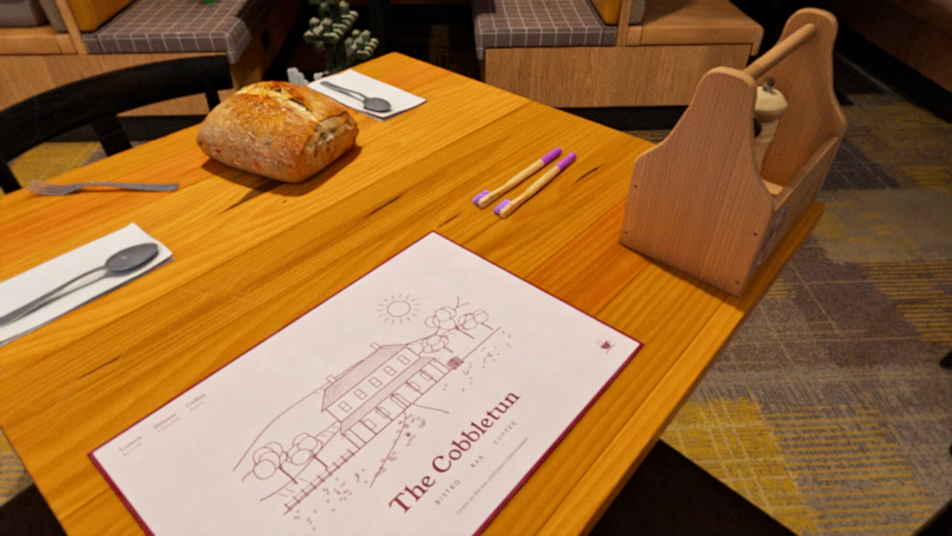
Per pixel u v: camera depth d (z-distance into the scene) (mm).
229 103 827
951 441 1372
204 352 592
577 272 688
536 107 1025
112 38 2184
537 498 474
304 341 601
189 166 869
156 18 2326
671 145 618
